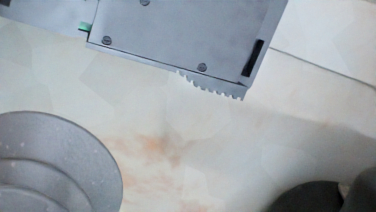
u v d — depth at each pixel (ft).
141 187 0.706
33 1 0.523
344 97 0.663
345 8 0.602
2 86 0.632
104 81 0.636
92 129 0.664
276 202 0.698
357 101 0.667
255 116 0.668
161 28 0.546
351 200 0.532
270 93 0.655
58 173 0.268
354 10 0.604
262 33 0.578
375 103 0.669
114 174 0.293
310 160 0.701
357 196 0.523
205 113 0.662
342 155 0.701
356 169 0.712
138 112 0.657
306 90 0.656
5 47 0.611
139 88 0.643
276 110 0.666
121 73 0.633
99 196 0.292
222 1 0.537
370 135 0.690
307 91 0.657
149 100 0.650
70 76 0.631
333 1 0.598
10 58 0.617
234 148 0.687
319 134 0.685
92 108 0.651
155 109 0.656
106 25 0.541
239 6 0.540
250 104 0.660
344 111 0.672
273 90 0.654
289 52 0.622
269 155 0.695
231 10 0.541
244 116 0.667
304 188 0.682
